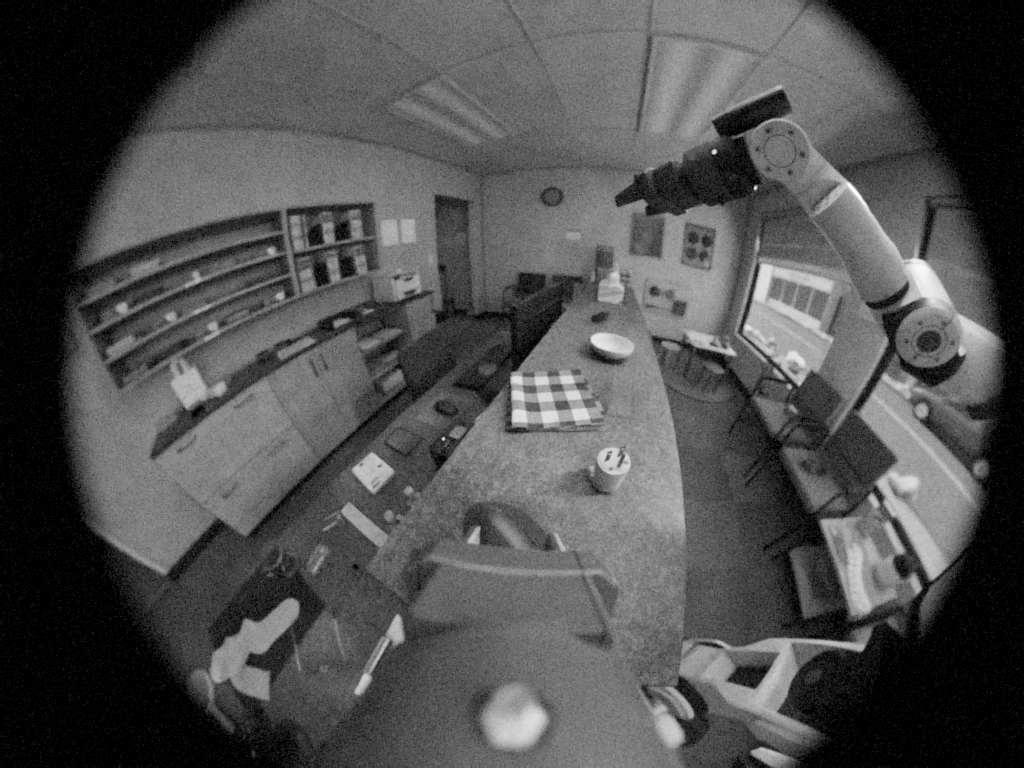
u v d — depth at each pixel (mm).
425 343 1112
